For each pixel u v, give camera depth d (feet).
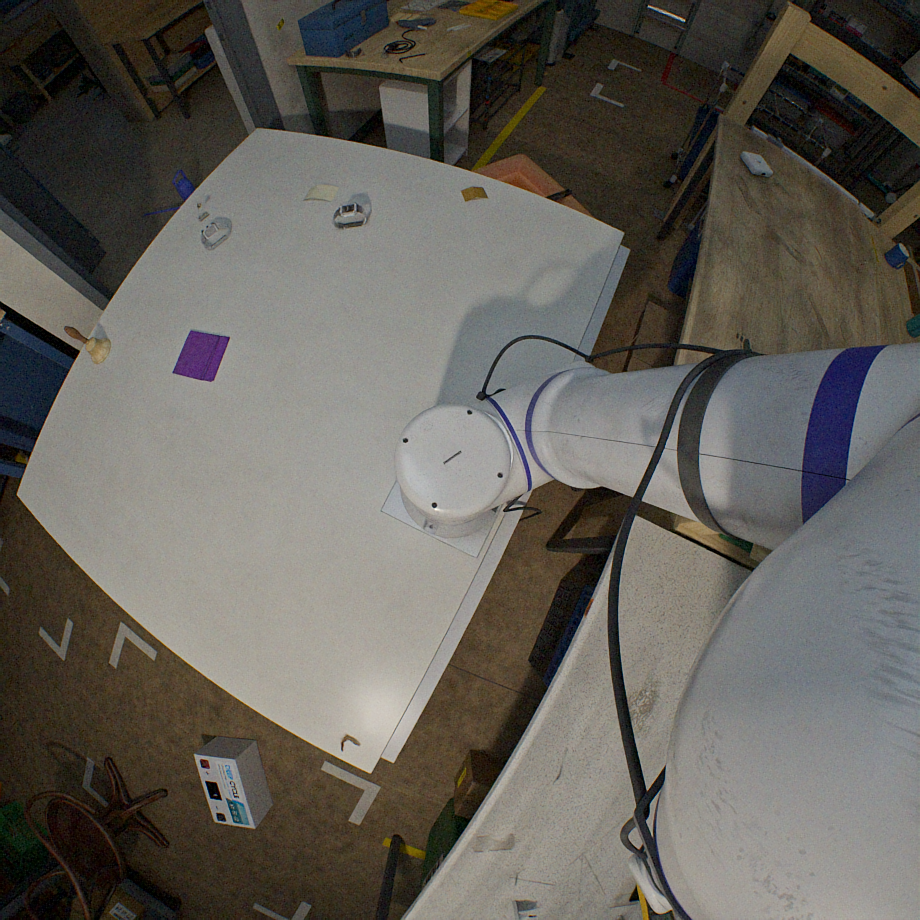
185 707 4.522
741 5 5.499
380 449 2.848
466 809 3.655
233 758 3.859
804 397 0.538
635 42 7.876
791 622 0.193
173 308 3.068
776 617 0.209
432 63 3.523
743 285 2.948
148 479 2.772
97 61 4.868
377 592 2.664
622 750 2.243
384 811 4.335
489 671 4.779
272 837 4.146
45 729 4.190
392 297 3.080
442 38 3.690
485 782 3.791
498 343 3.015
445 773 4.484
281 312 3.050
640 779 0.472
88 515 2.696
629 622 2.421
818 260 3.091
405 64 3.518
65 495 2.721
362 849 4.177
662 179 6.427
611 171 6.398
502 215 3.266
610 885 1.986
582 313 3.083
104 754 4.221
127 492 2.746
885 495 0.199
